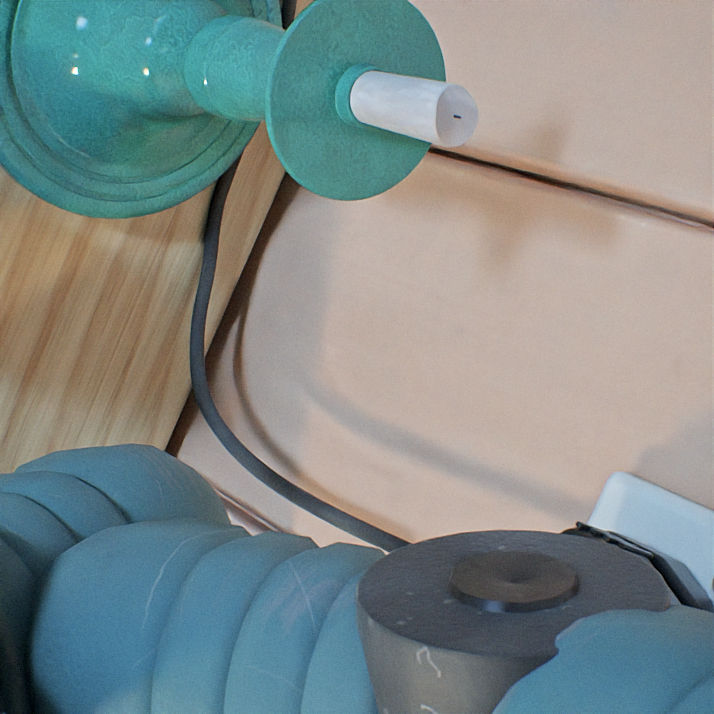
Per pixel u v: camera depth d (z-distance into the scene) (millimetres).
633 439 374
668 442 366
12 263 452
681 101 394
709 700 67
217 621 82
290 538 90
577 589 80
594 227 404
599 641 73
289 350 481
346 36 350
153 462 102
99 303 472
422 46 362
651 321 381
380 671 77
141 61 408
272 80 342
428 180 458
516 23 450
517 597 78
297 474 461
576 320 399
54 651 85
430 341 437
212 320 498
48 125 433
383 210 469
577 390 392
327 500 447
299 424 467
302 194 501
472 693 74
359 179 362
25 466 103
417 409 432
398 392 440
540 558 82
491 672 73
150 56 407
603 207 406
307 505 413
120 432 489
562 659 72
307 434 463
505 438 405
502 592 78
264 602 82
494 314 421
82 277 467
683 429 364
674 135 392
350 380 456
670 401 369
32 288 458
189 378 499
